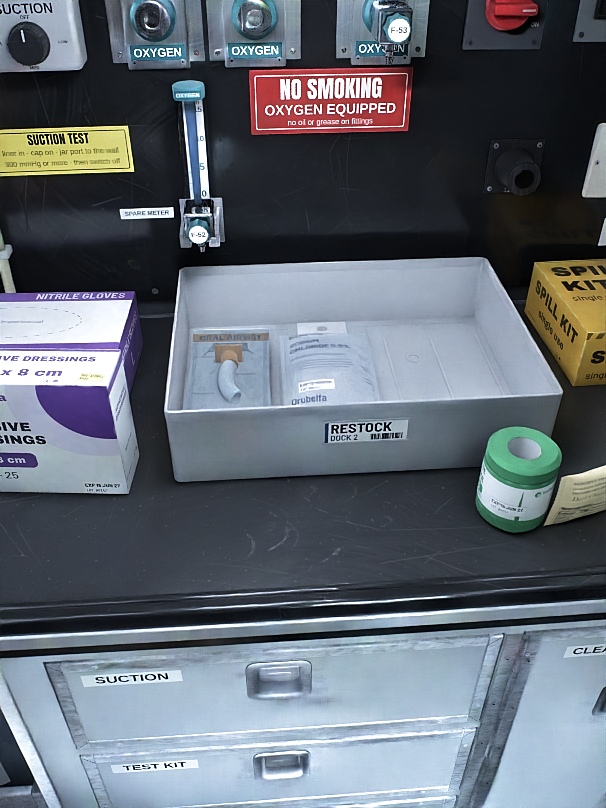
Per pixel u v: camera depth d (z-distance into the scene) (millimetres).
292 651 631
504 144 826
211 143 806
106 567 621
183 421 653
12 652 584
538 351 720
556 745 775
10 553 632
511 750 773
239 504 678
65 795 765
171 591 602
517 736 756
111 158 807
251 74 763
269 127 798
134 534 650
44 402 622
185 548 637
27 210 836
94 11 718
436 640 638
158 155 810
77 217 846
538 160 841
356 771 776
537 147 831
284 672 652
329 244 890
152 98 772
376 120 802
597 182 857
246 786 778
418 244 899
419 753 762
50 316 797
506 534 650
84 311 804
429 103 797
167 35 719
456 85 787
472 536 648
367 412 662
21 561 625
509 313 797
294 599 578
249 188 840
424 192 859
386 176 844
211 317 896
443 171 845
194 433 663
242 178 833
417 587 587
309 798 804
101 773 739
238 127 798
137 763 731
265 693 671
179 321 796
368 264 867
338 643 632
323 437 677
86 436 644
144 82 762
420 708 706
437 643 639
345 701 688
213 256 889
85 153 802
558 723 746
